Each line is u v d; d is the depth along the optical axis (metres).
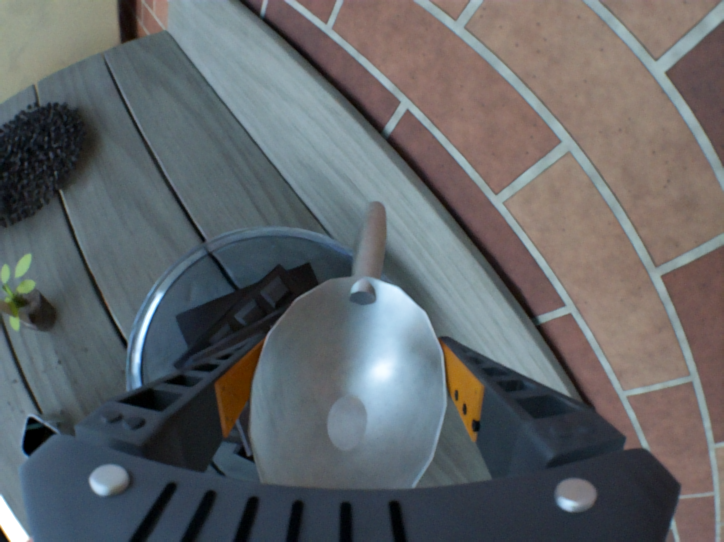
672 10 0.089
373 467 0.101
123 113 0.367
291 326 0.125
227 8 0.313
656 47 0.112
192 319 0.253
